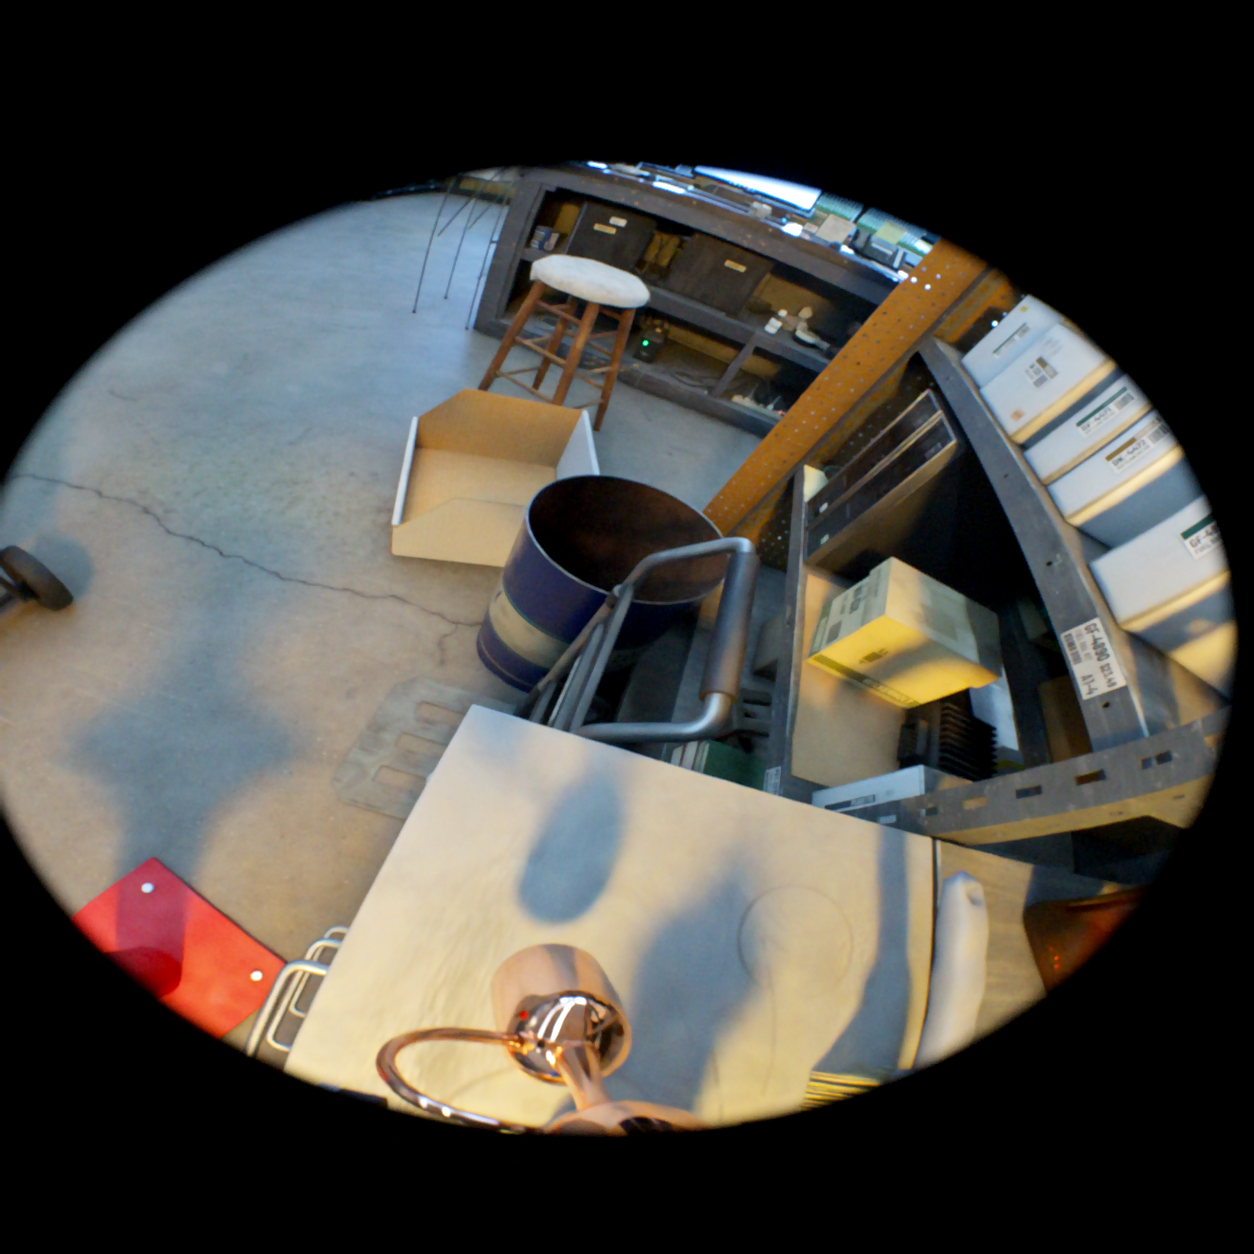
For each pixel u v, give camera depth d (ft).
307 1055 0.560
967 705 2.338
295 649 3.897
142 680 3.385
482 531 4.475
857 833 1.037
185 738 3.279
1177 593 0.872
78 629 3.406
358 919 0.691
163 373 5.144
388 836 3.361
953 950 0.705
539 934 0.754
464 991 0.677
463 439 5.613
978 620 1.963
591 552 4.285
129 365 5.062
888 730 2.058
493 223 12.064
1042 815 0.896
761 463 3.416
